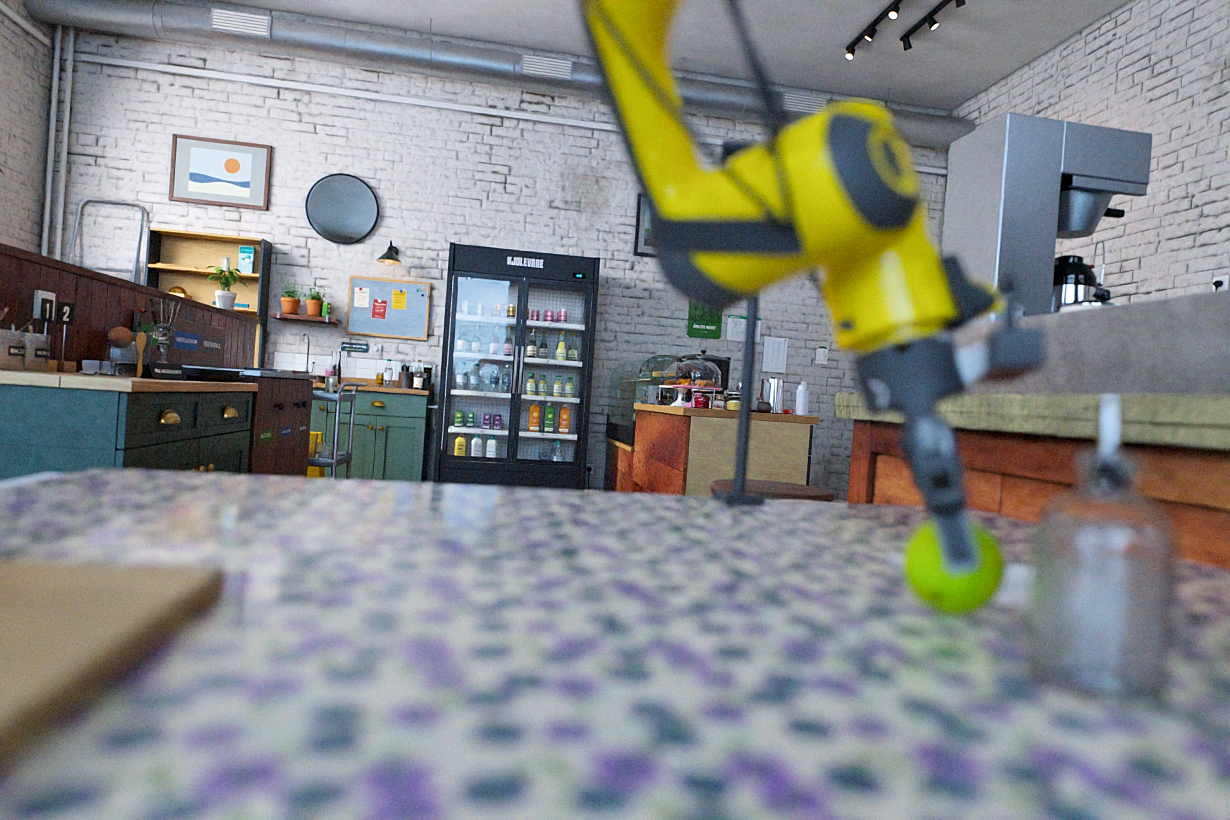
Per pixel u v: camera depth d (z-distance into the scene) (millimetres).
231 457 2637
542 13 5383
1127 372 1157
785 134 485
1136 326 1146
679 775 273
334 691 325
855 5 4988
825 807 258
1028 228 1779
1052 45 5326
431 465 5882
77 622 341
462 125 5869
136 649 339
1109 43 4876
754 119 6007
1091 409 1147
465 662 370
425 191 5833
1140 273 4507
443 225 5859
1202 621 560
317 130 5687
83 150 5422
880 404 535
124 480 872
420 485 1011
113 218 5467
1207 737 342
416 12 5497
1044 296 1790
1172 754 321
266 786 246
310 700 314
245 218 5615
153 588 401
